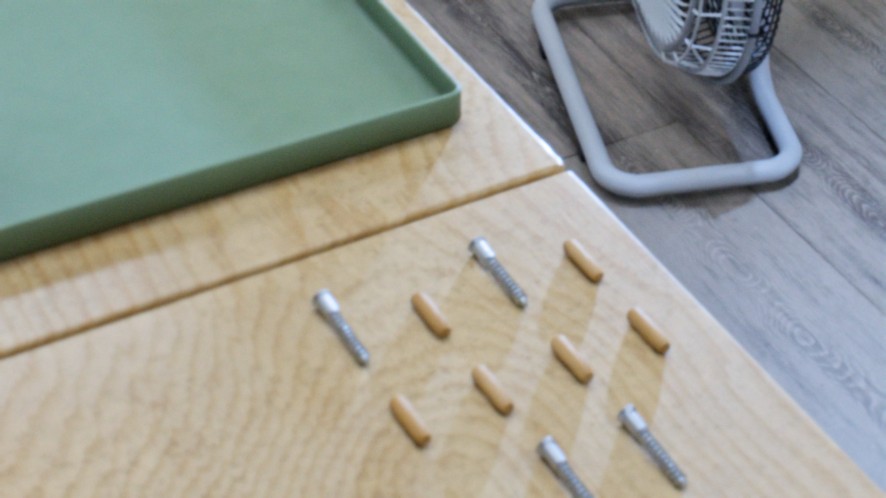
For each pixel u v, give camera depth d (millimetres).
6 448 1027
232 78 1270
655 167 2669
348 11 1331
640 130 2729
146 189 1156
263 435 1042
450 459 1035
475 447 1042
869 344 2427
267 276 1135
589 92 2789
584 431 1054
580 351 1100
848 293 2495
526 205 1192
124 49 1288
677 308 1129
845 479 1036
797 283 2505
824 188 2651
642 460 1040
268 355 1087
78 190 1180
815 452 1050
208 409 1054
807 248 2557
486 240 1166
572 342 1105
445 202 1192
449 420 1056
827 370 2390
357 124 1208
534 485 1024
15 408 1049
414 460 1033
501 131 1245
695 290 2487
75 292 1118
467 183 1205
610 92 2791
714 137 2724
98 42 1293
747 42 2497
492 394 1063
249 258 1146
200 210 1176
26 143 1211
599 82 2808
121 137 1219
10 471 1015
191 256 1145
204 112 1242
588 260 1145
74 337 1091
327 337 1099
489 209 1188
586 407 1067
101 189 1181
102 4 1325
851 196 2641
